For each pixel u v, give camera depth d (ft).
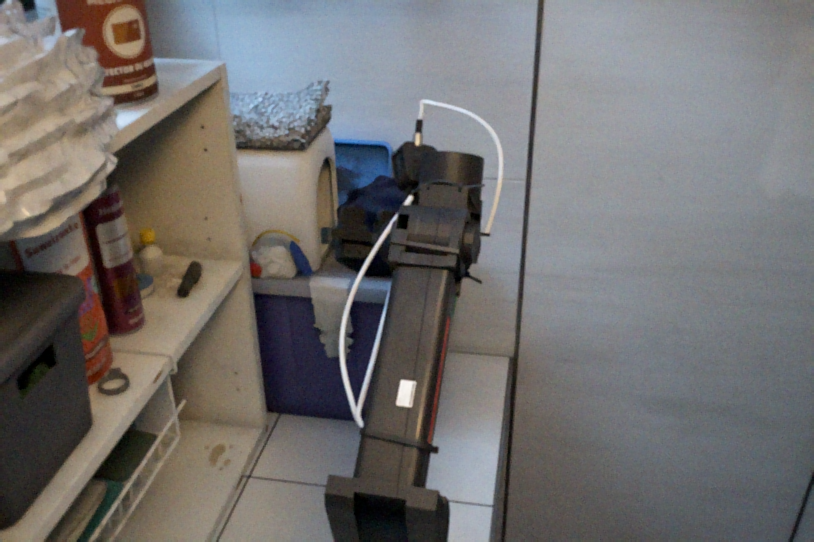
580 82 4.096
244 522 3.784
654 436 5.070
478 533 3.713
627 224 4.420
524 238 4.560
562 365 4.935
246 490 3.970
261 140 3.720
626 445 5.142
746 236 4.335
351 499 1.943
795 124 4.011
